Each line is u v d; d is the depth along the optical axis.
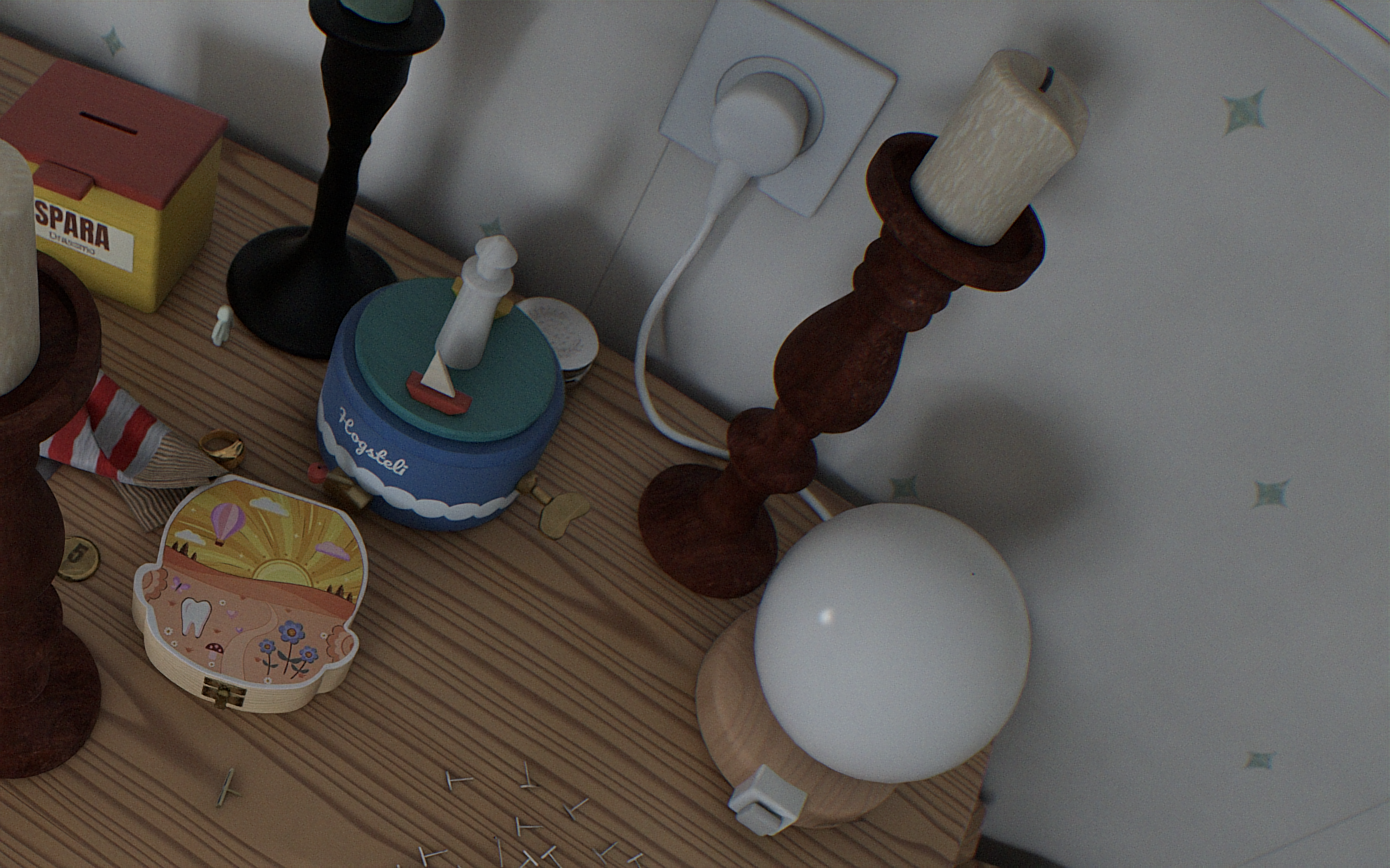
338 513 0.522
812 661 0.417
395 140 0.608
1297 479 0.392
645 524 0.549
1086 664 0.546
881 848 0.490
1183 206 0.357
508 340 0.513
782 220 0.495
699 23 0.448
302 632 0.497
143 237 0.552
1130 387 0.427
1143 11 0.318
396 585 0.538
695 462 0.574
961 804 0.500
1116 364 0.425
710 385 0.597
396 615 0.531
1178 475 0.436
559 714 0.513
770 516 0.563
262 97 0.641
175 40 0.645
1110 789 0.590
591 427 0.580
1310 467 0.384
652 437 0.580
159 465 0.546
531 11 0.496
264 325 0.591
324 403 0.543
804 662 0.421
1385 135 0.280
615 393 0.591
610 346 0.623
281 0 0.578
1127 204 0.374
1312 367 0.357
